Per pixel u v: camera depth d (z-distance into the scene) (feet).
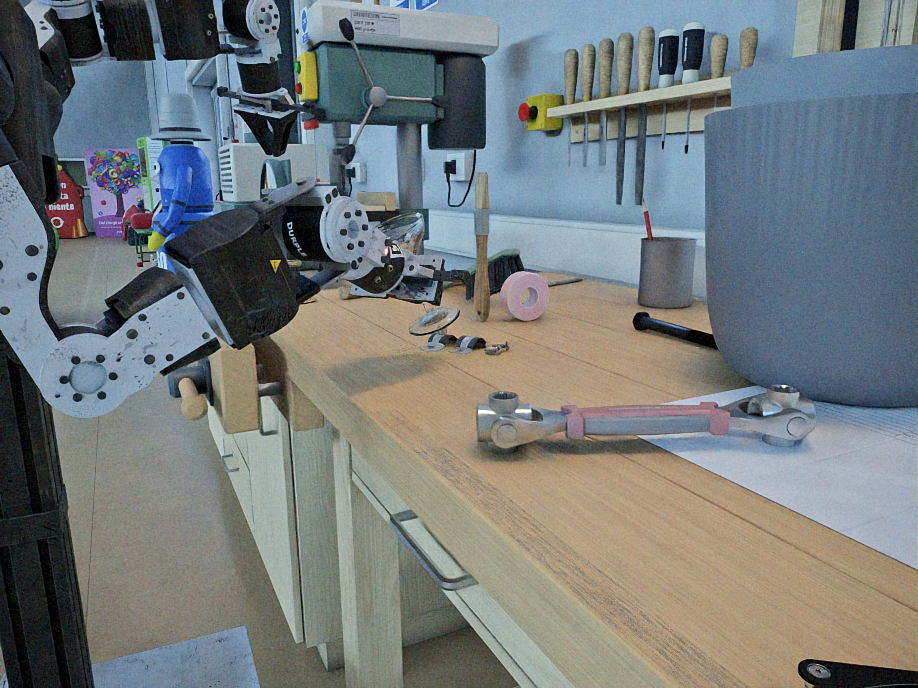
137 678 2.905
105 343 1.555
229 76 17.998
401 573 5.263
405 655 5.336
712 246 2.113
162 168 18.595
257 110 3.266
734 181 1.942
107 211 48.130
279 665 5.237
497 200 6.115
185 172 18.285
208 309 1.718
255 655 5.350
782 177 1.800
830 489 1.439
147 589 6.237
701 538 1.251
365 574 3.097
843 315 1.787
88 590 6.232
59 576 2.083
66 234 47.755
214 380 2.978
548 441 1.726
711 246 2.122
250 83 3.143
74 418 10.848
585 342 2.786
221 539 7.106
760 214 1.876
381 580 3.141
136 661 3.009
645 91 3.967
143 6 2.738
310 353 2.645
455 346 2.729
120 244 42.992
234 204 9.204
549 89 5.221
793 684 0.887
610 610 1.044
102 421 10.698
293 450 4.672
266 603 6.013
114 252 37.856
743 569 1.151
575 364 2.452
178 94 18.408
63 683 2.184
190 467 8.926
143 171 40.497
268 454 5.207
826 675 0.827
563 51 5.013
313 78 4.799
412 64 4.983
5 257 1.442
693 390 2.136
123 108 50.284
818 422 1.837
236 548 6.928
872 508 1.354
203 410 2.809
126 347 1.582
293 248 1.907
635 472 1.538
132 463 9.070
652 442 1.706
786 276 1.851
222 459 7.211
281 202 1.799
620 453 1.649
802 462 1.578
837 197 1.720
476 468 1.567
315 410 2.919
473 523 1.380
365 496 3.017
